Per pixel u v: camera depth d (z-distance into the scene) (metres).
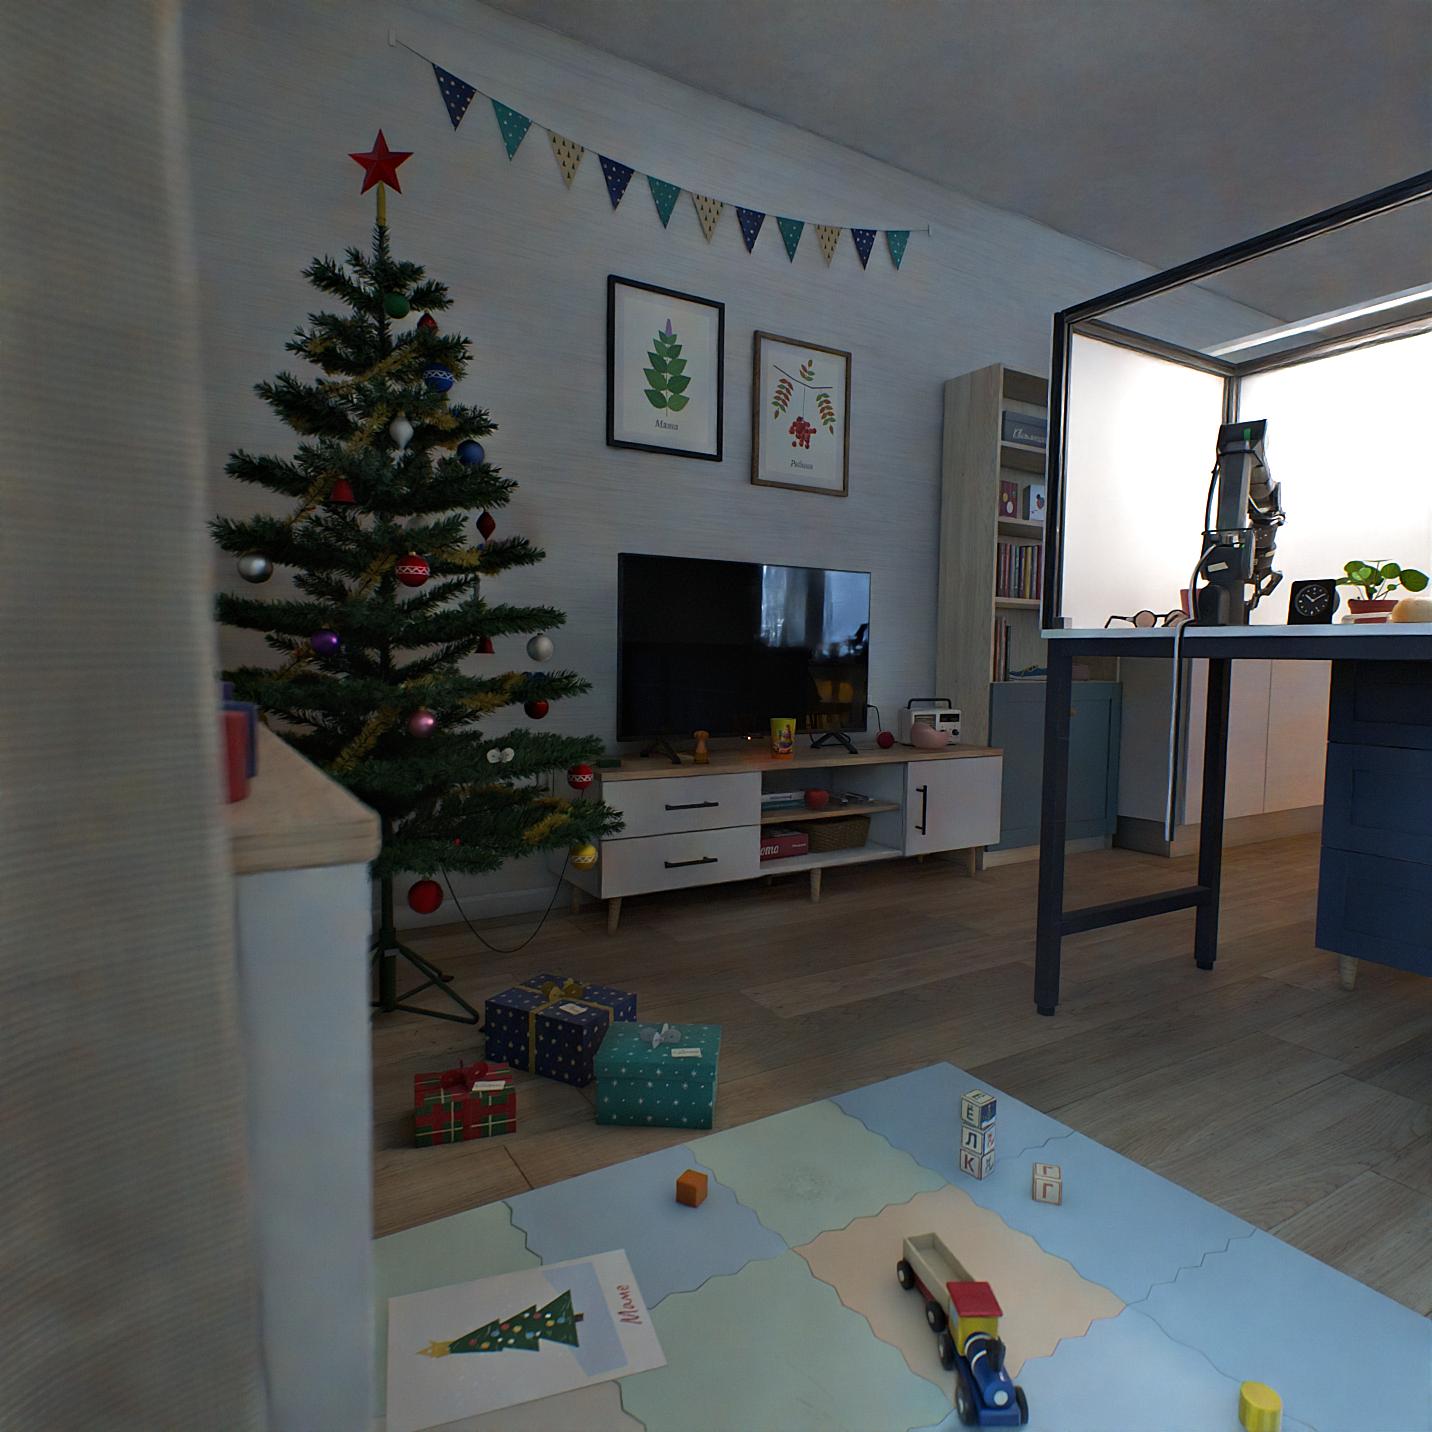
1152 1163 1.452
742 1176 1.380
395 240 2.477
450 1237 1.226
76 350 0.192
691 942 2.526
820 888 3.133
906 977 2.276
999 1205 1.317
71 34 0.188
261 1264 0.316
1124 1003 2.127
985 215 3.641
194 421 0.210
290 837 0.309
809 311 3.218
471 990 2.144
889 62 2.794
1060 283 3.901
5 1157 0.189
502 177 2.619
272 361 2.339
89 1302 0.204
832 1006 2.082
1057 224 3.818
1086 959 2.434
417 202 2.501
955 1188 1.358
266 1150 0.315
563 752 1.922
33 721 0.189
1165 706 3.703
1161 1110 1.624
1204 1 2.515
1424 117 3.032
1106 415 2.084
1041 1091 1.687
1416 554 1.985
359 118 2.411
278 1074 0.315
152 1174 0.212
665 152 2.885
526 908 2.789
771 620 2.942
